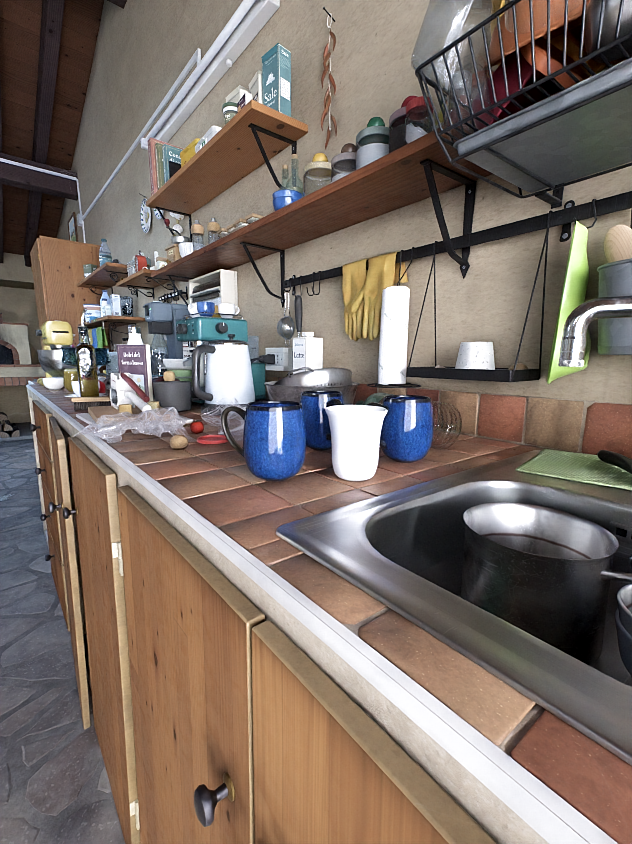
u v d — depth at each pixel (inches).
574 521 19.90
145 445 31.67
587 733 7.70
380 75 41.10
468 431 36.74
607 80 17.78
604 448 28.71
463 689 8.71
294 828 11.68
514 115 20.56
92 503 33.99
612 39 17.59
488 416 35.11
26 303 245.82
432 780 8.24
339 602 11.68
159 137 82.89
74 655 53.49
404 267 40.43
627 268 23.36
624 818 6.44
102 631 36.37
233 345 47.17
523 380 30.41
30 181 145.43
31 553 90.04
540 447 32.12
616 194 27.26
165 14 78.52
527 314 29.15
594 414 28.97
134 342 58.18
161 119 77.89
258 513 18.17
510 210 32.54
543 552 21.22
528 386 32.76
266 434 21.28
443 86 35.99
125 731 32.16
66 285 132.46
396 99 39.88
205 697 16.58
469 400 36.36
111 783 40.20
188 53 73.02
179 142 80.09
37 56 117.03
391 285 39.93
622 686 8.70
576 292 27.26
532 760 7.26
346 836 9.69
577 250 26.68
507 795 6.97
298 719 10.91
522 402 32.75
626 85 17.44
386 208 40.66
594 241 28.43
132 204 107.05
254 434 21.52
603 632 17.45
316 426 29.03
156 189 73.82
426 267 39.05
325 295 50.92
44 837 38.03
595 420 28.96
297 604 11.76
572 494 21.05
